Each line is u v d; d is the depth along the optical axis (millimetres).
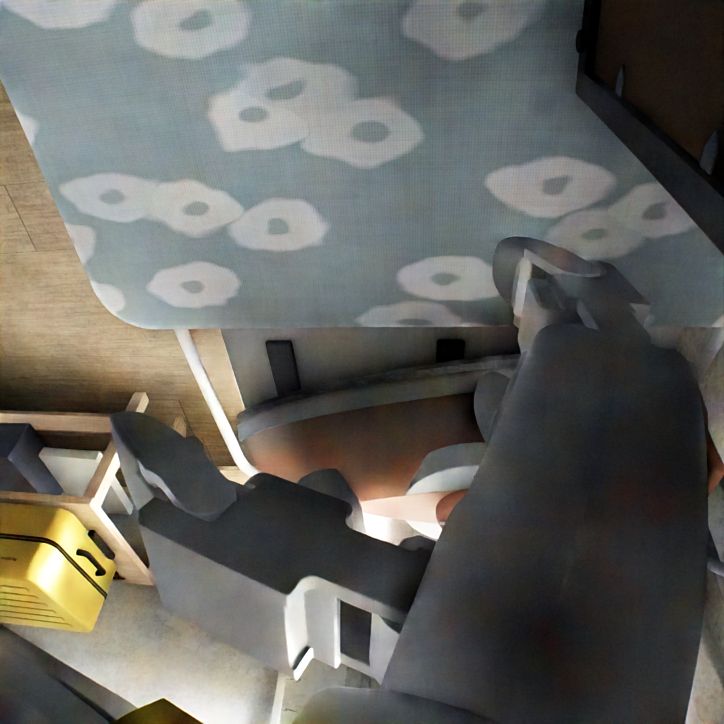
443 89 189
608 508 66
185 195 227
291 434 310
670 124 119
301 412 315
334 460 290
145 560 1654
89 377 1627
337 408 306
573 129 194
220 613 93
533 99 188
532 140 199
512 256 168
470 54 180
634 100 138
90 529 1410
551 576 62
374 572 85
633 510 65
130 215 236
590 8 158
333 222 232
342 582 83
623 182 206
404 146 206
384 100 194
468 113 194
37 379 1657
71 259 1319
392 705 51
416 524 297
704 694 396
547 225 223
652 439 73
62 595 1270
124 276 260
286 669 92
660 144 120
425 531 301
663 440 72
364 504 285
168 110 201
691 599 60
